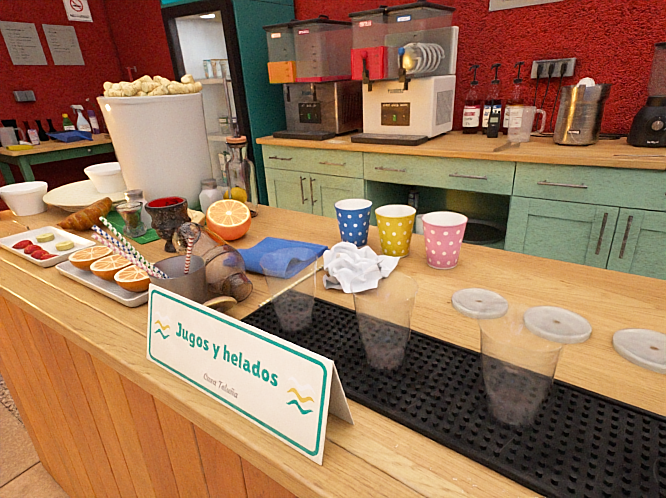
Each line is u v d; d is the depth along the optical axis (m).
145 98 0.953
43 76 3.595
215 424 0.447
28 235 1.007
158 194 1.051
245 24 2.401
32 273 0.828
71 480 1.247
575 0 1.876
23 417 1.360
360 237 0.849
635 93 1.867
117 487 0.953
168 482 0.723
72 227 1.021
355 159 2.150
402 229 0.773
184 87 0.997
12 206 1.180
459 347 0.528
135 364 0.544
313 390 0.387
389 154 2.022
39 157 3.193
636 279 0.689
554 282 0.691
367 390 0.466
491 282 0.700
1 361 1.241
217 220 0.893
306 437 0.398
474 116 2.158
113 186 1.190
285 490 0.477
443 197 2.546
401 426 0.428
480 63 2.177
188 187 1.073
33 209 1.201
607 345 0.536
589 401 0.443
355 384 0.474
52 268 0.845
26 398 1.219
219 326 0.460
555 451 0.392
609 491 0.351
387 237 0.787
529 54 2.040
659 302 0.624
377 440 0.413
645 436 0.399
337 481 0.375
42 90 3.607
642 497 0.347
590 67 1.924
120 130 0.990
